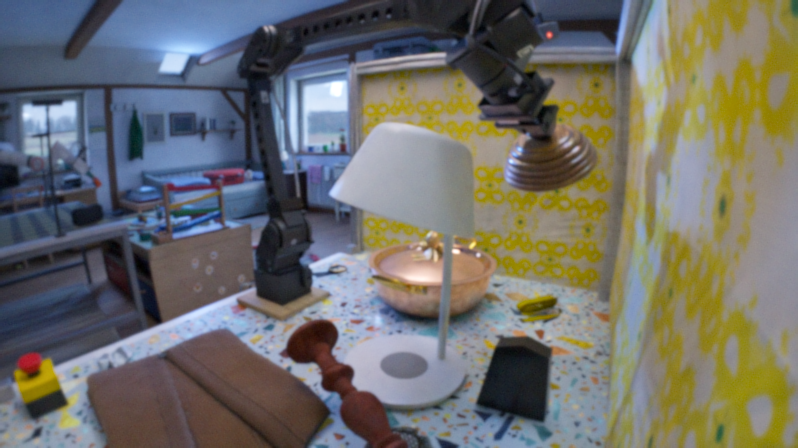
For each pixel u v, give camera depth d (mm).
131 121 4247
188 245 2093
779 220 88
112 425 314
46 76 3059
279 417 393
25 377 341
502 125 476
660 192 331
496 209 916
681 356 182
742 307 112
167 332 626
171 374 432
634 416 260
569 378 499
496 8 367
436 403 463
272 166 719
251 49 656
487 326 681
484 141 897
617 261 710
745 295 111
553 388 480
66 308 2069
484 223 941
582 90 741
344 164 4698
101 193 4083
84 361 492
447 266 518
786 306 76
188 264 2108
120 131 4193
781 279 82
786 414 59
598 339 600
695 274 187
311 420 404
